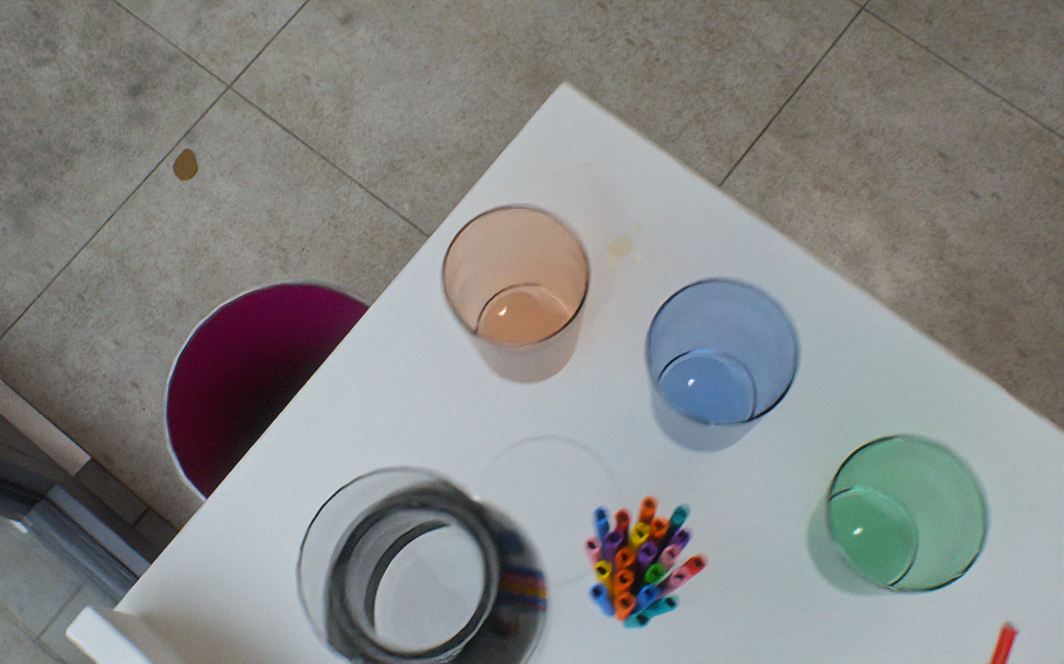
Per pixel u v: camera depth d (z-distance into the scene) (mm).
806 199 1747
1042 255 1711
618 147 791
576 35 1827
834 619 712
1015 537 719
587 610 720
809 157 1762
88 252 1777
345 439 752
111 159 1812
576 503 736
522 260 775
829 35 1808
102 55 1855
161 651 691
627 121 1789
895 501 727
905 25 1806
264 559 736
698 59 1808
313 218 1774
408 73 1824
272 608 729
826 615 713
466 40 1833
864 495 729
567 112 799
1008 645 702
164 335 1741
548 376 756
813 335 755
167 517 1677
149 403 1717
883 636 709
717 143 1774
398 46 1836
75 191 1802
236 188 1791
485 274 774
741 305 761
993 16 1803
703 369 752
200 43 1852
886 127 1768
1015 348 1680
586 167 789
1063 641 704
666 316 762
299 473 748
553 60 1819
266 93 1827
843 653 708
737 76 1799
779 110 1783
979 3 1809
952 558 718
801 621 713
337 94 1821
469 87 1814
